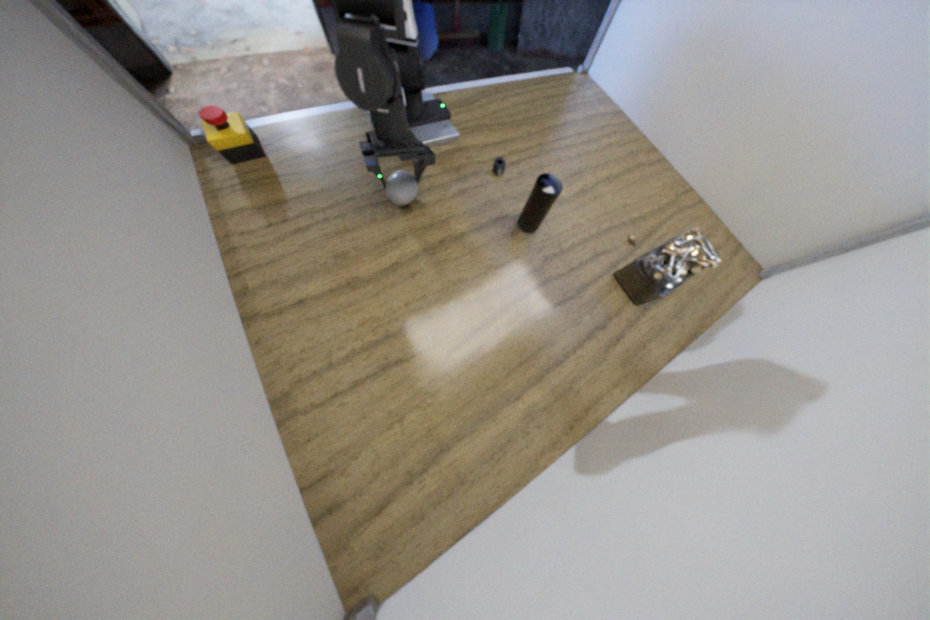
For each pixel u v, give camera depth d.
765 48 0.467
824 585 0.125
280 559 0.245
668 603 0.156
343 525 0.311
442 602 0.250
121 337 0.207
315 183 0.471
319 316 0.392
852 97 0.408
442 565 0.301
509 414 0.395
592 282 0.513
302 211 0.447
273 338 0.369
